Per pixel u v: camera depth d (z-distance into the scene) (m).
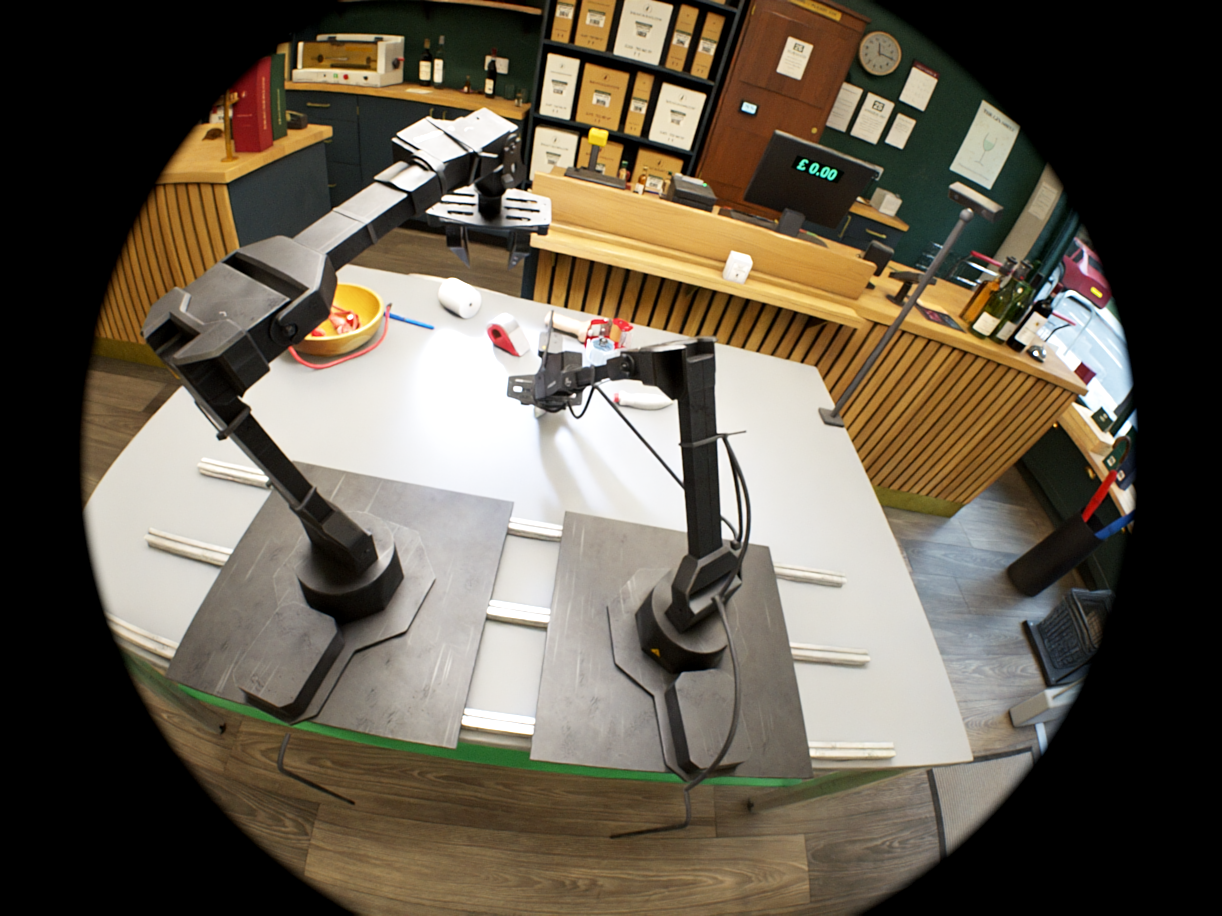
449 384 0.983
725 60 2.396
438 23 2.574
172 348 0.278
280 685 0.459
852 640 0.755
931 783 1.283
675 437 1.026
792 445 1.102
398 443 0.839
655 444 0.995
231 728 1.013
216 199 1.272
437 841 0.976
